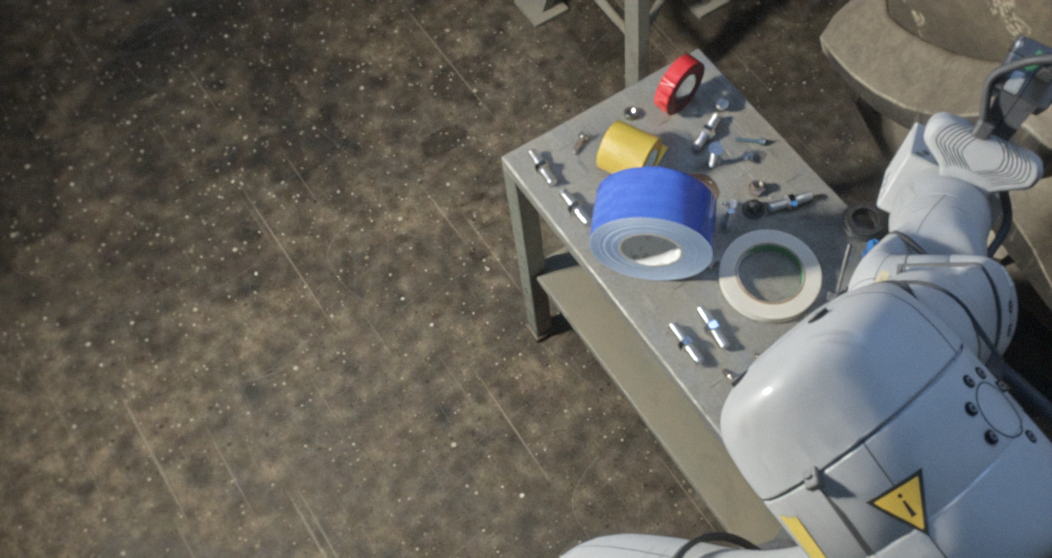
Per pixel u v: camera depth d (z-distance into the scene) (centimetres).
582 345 164.4
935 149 75.5
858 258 116.3
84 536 147.7
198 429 155.6
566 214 117.8
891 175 83.5
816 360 32.0
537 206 119.0
